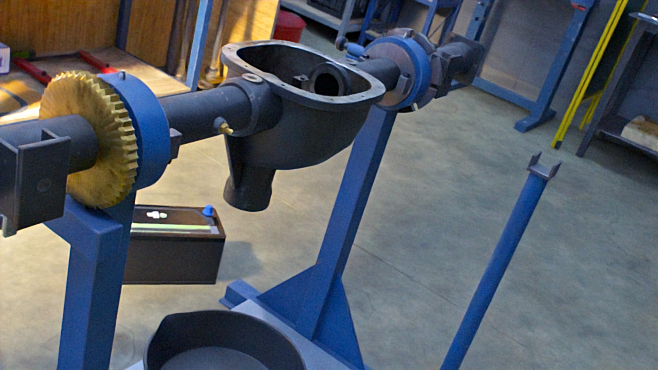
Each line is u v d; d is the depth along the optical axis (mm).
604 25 4487
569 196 3567
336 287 1836
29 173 766
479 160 3678
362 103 1199
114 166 873
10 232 1073
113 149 866
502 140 4071
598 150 4404
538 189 1442
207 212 2136
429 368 2045
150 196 2476
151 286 2036
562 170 3889
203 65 3575
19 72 2722
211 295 2074
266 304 2002
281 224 2548
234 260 2266
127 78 915
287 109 1170
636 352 2425
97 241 911
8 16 2768
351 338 1852
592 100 4608
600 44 3895
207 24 2942
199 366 1702
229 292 2039
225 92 1093
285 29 3468
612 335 2482
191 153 2857
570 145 4339
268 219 2554
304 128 1176
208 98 1057
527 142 4163
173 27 3343
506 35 4862
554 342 2343
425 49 1559
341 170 3103
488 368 2121
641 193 3903
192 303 2018
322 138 1198
